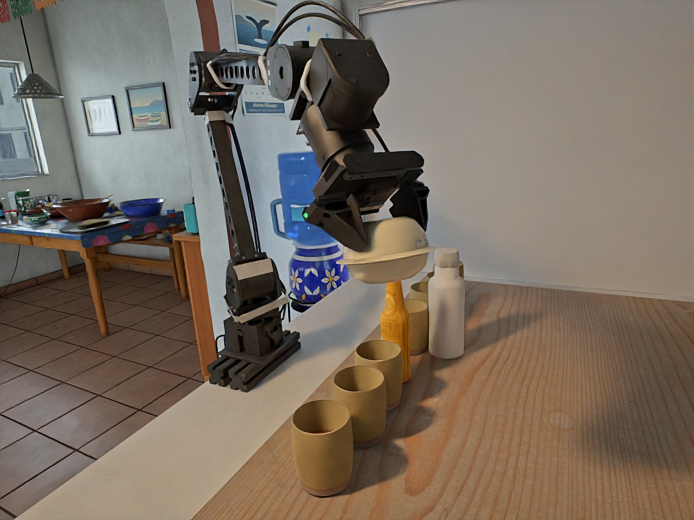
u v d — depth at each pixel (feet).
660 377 2.762
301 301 6.427
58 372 9.261
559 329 3.448
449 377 2.883
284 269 7.215
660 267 3.956
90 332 11.099
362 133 1.557
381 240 1.417
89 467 2.266
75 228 10.746
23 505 5.909
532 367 2.947
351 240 1.417
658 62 3.584
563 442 2.258
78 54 14.317
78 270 16.171
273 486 2.078
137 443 2.425
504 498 1.945
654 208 3.858
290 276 6.418
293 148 7.165
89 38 13.914
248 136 6.204
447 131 4.426
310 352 3.307
